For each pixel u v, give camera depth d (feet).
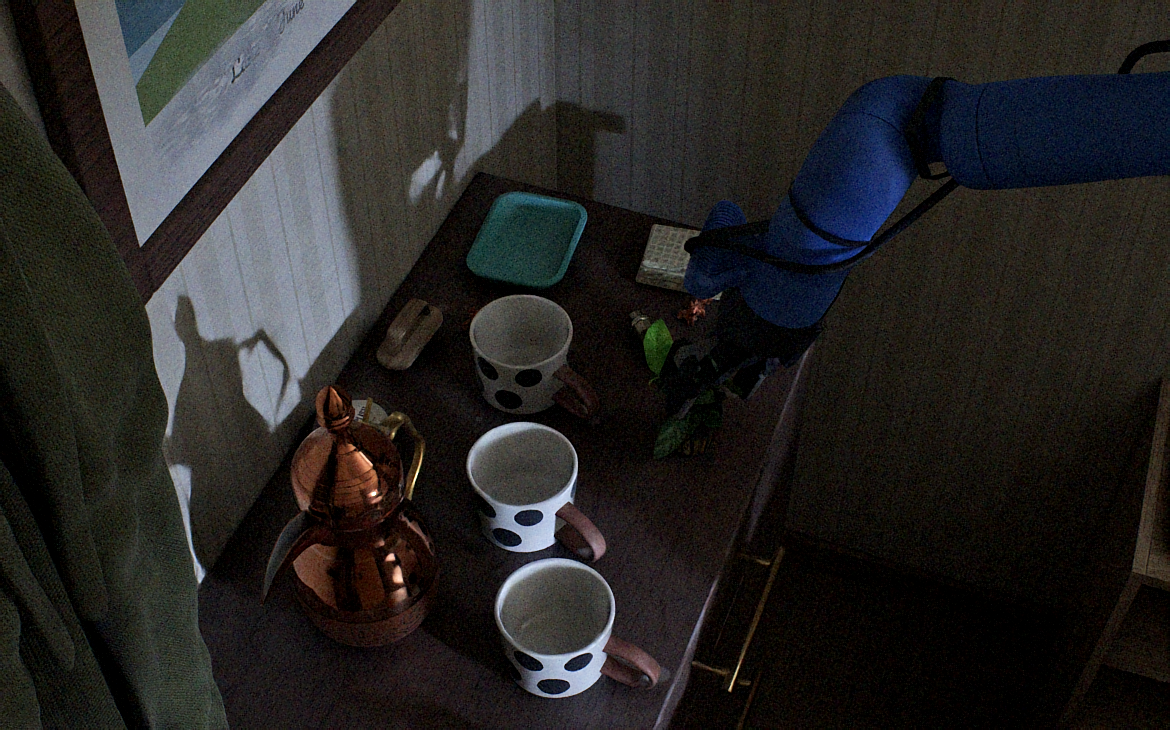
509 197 4.975
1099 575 5.781
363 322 4.598
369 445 3.454
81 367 2.206
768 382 4.489
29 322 1.986
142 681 2.770
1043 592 6.734
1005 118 2.940
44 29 2.615
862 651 6.856
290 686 3.761
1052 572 6.613
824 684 6.736
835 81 5.228
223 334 3.756
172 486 2.662
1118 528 5.614
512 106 5.343
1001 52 4.878
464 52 4.772
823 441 6.584
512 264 4.828
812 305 3.569
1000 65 4.915
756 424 4.374
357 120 4.163
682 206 5.928
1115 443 5.914
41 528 2.468
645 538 4.091
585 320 4.670
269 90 3.557
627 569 4.019
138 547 2.589
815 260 3.433
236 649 3.836
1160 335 5.441
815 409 6.459
